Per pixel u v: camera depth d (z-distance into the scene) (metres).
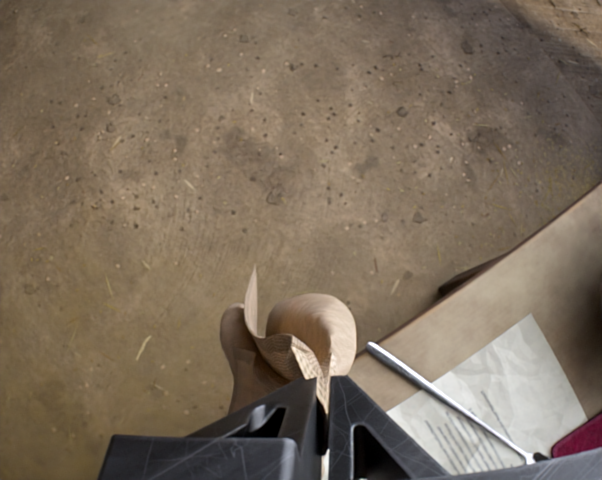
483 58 1.101
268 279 0.994
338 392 0.119
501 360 0.380
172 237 1.009
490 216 1.024
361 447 0.115
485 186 1.037
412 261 1.004
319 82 1.079
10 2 1.133
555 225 0.402
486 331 0.384
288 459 0.076
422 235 1.014
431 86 1.082
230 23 1.109
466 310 0.388
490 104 1.076
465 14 1.126
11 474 0.903
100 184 1.030
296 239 1.010
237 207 1.022
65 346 0.963
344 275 0.997
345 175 1.037
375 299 0.988
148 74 1.081
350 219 1.019
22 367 0.952
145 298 0.984
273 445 0.078
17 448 0.916
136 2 1.123
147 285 0.989
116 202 1.022
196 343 0.968
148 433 0.932
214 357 0.964
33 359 0.956
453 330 0.385
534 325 0.385
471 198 1.031
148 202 1.023
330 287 0.992
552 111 1.077
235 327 0.336
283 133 1.054
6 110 1.065
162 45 1.096
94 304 0.980
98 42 1.099
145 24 1.109
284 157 1.044
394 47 1.100
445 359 0.380
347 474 0.098
